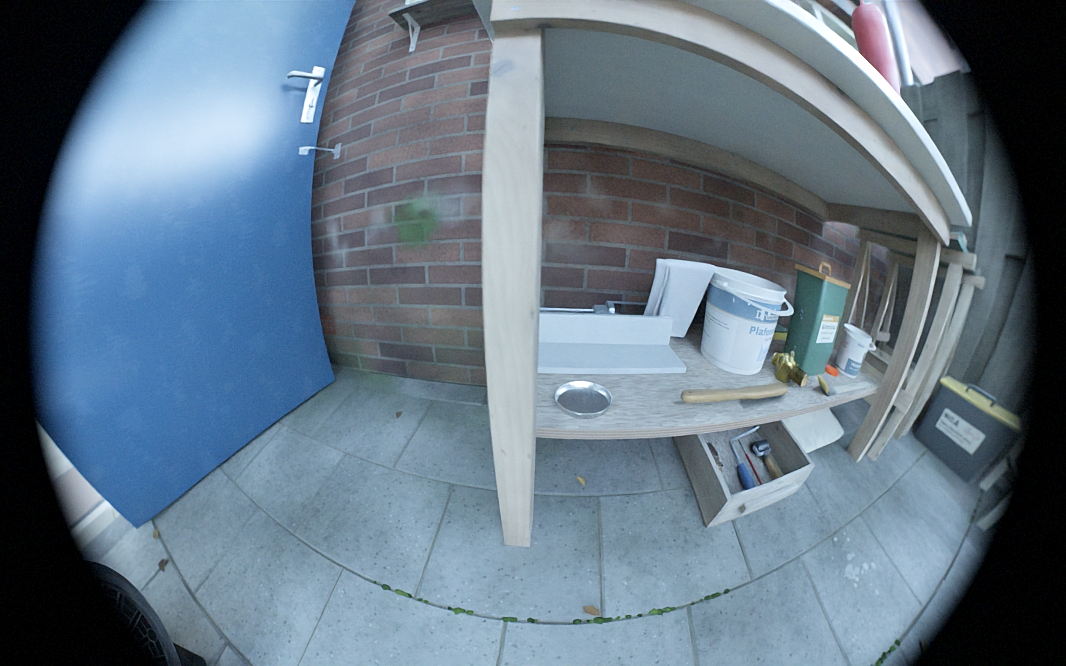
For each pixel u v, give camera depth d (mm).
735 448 576
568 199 702
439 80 576
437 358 897
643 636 196
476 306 825
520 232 227
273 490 359
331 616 163
